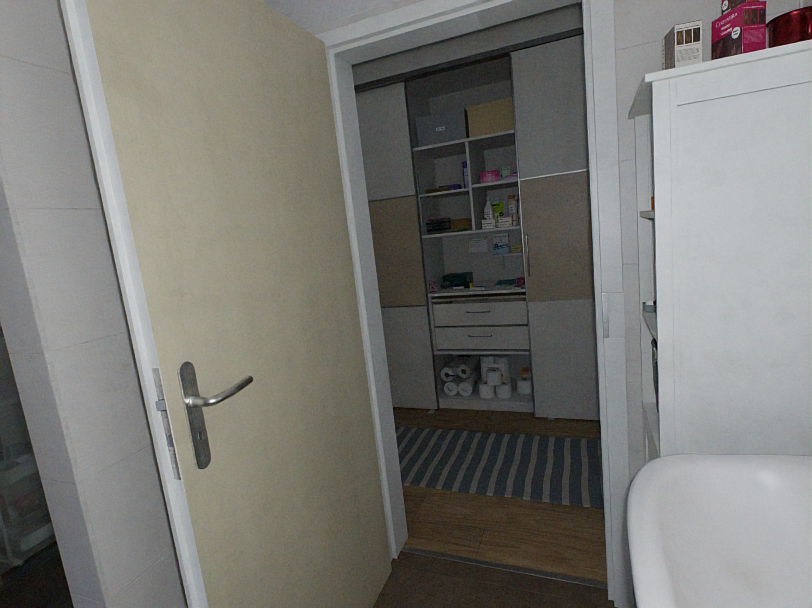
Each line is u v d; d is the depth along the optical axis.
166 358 0.881
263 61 1.200
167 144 0.905
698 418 0.982
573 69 2.577
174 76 0.928
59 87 0.992
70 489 1.002
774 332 0.902
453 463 2.579
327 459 1.405
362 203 1.733
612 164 1.295
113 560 1.058
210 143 1.012
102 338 1.056
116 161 0.806
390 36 1.489
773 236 0.874
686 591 0.624
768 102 0.839
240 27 1.122
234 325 1.056
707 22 1.168
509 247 3.420
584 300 2.788
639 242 1.276
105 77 0.791
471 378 3.449
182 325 0.919
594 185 1.348
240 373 1.068
